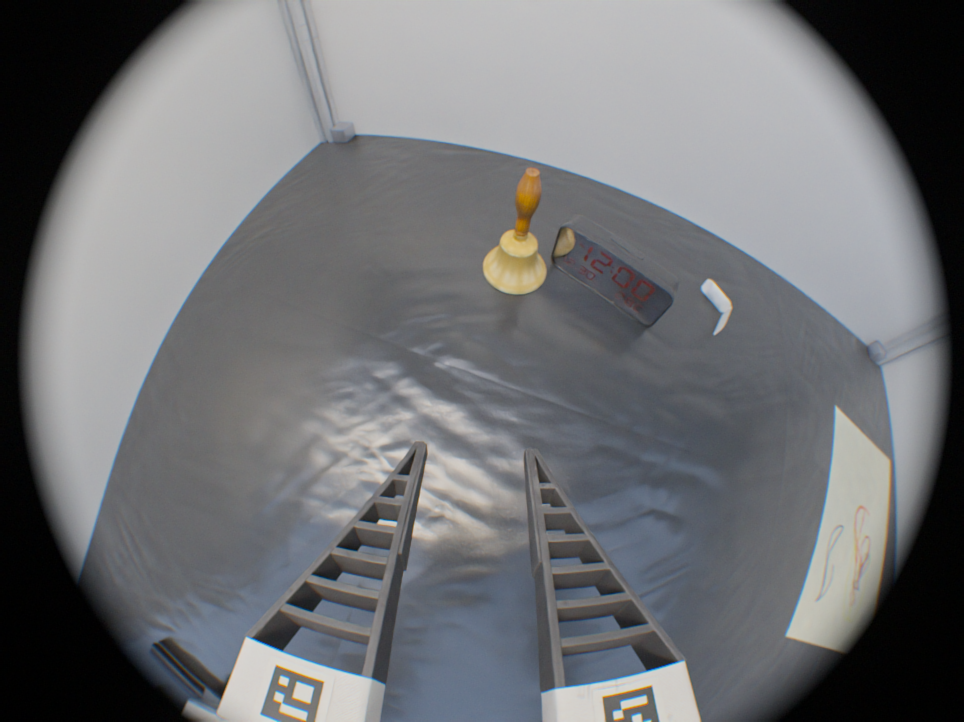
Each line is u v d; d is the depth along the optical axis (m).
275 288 0.409
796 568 0.259
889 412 0.352
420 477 0.119
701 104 0.294
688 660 0.227
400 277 0.416
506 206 0.473
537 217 0.466
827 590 0.233
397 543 0.087
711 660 0.222
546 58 0.333
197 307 0.397
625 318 0.404
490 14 0.283
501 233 0.450
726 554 0.283
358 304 0.400
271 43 0.292
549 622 0.065
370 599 0.069
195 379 0.350
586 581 0.084
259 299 0.402
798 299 0.448
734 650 0.223
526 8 0.262
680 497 0.317
